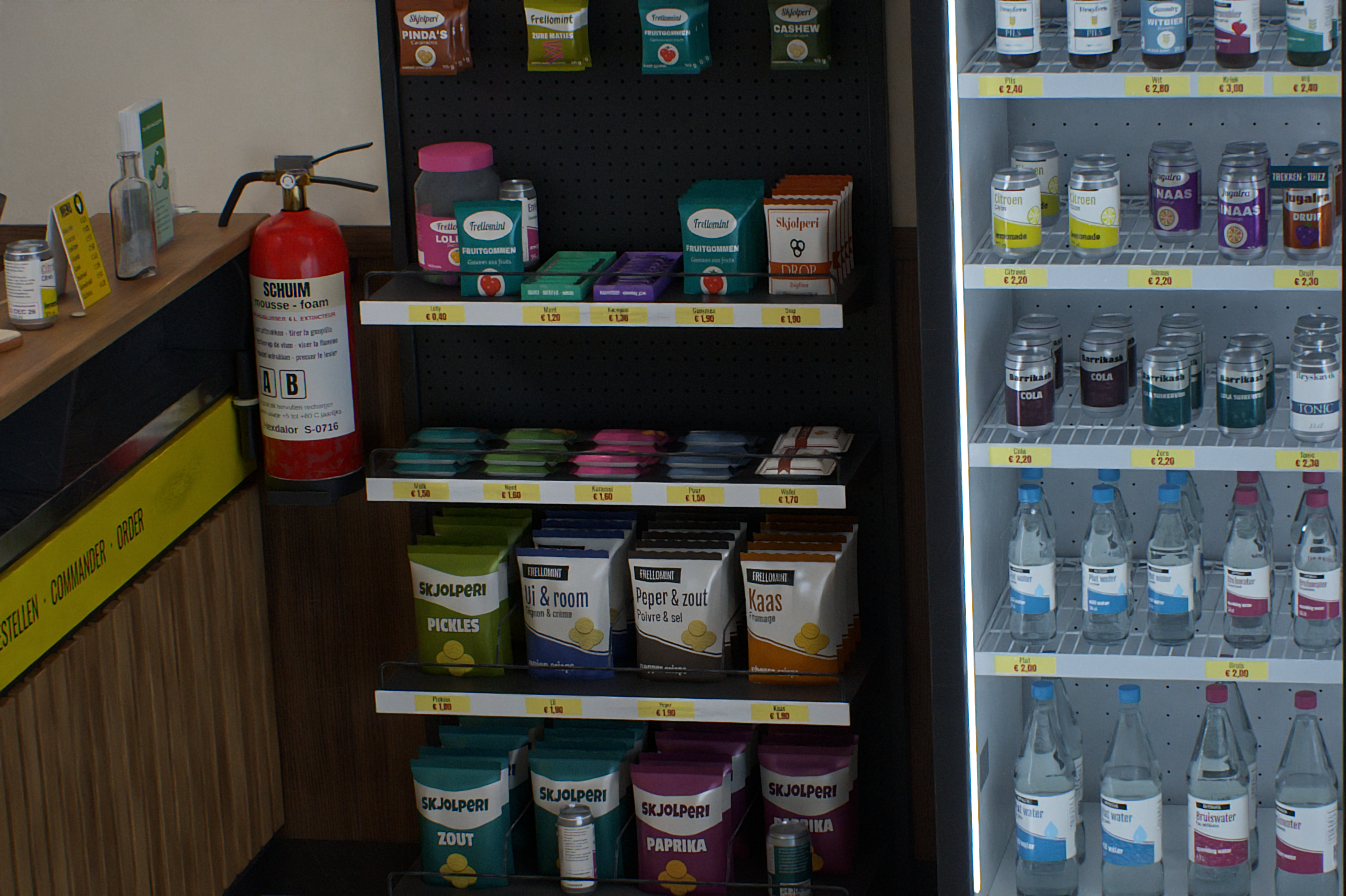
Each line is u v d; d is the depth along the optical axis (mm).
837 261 5819
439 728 6144
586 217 6006
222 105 6110
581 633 5919
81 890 5544
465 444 5984
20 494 5434
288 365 6018
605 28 5919
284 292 5986
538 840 6044
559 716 5881
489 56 5965
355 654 6321
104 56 6125
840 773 5973
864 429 6013
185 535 5988
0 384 5169
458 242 5836
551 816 6013
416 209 5899
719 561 5869
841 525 5979
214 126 6122
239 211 6153
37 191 6208
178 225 6074
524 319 5784
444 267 5881
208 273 5862
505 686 5936
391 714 6338
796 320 5705
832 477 5788
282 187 6010
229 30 6075
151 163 5873
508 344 6086
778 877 5888
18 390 5158
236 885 6347
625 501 5799
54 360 5284
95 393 5908
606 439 5937
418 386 6131
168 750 5898
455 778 5984
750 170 5936
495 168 6012
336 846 6417
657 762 5989
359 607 6298
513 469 5854
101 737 5610
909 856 6179
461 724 6241
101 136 6163
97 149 6170
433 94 5999
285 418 6044
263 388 6060
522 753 6123
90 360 5886
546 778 6009
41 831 5396
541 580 5916
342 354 6041
